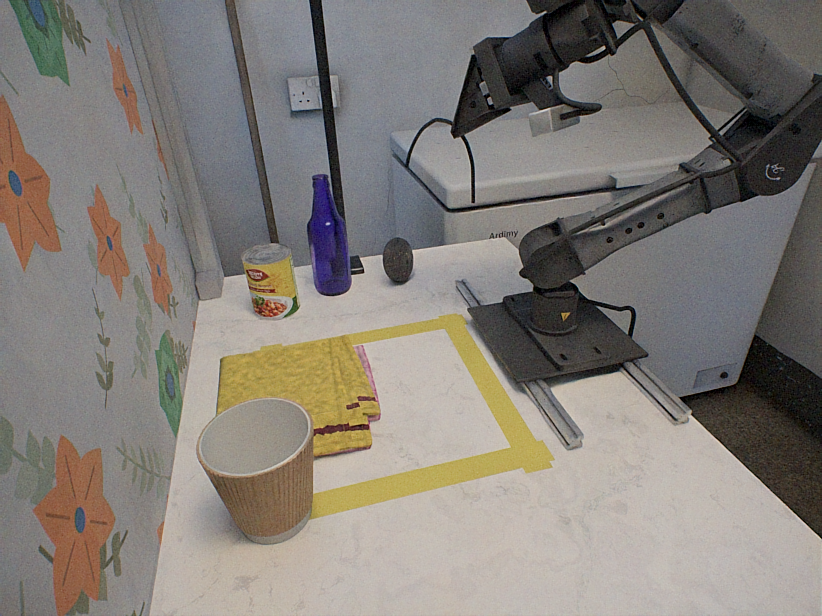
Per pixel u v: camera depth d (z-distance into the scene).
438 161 1.346
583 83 1.839
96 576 0.380
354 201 1.827
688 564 0.487
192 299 0.878
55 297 0.388
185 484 0.587
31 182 0.382
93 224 0.489
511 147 1.431
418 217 1.467
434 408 0.676
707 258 1.496
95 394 0.429
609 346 0.730
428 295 0.920
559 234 0.701
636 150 1.361
